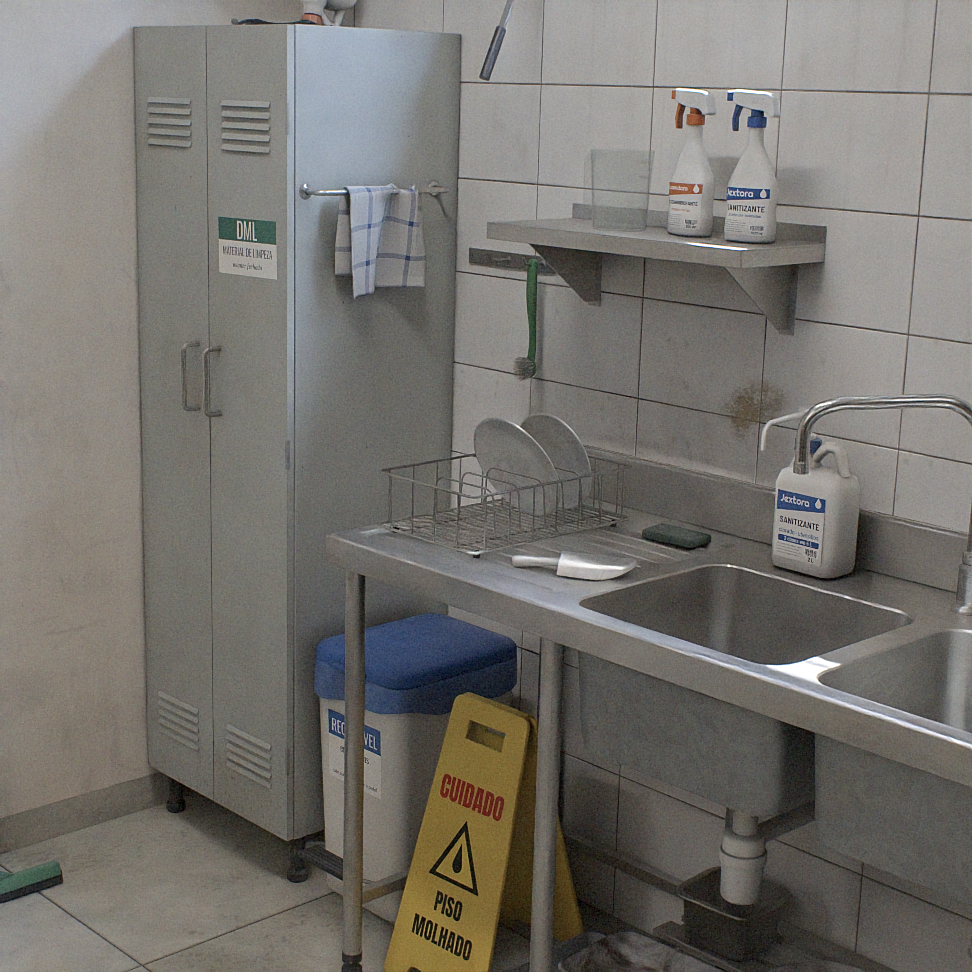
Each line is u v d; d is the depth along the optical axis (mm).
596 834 3598
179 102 3539
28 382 3636
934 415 2856
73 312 3680
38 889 3629
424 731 3433
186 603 3799
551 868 2857
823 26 2909
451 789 3268
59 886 3660
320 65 3318
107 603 3880
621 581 2869
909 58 2797
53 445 3707
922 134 2799
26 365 3625
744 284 2939
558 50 3365
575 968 2952
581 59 3324
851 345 2958
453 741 3279
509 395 3606
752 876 2832
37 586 3745
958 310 2796
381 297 3536
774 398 3096
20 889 3600
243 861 3801
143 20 3665
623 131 3271
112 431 3803
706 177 2987
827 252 2967
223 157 3459
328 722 3549
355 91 3389
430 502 3744
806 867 3194
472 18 3529
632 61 3230
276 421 3452
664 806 3442
